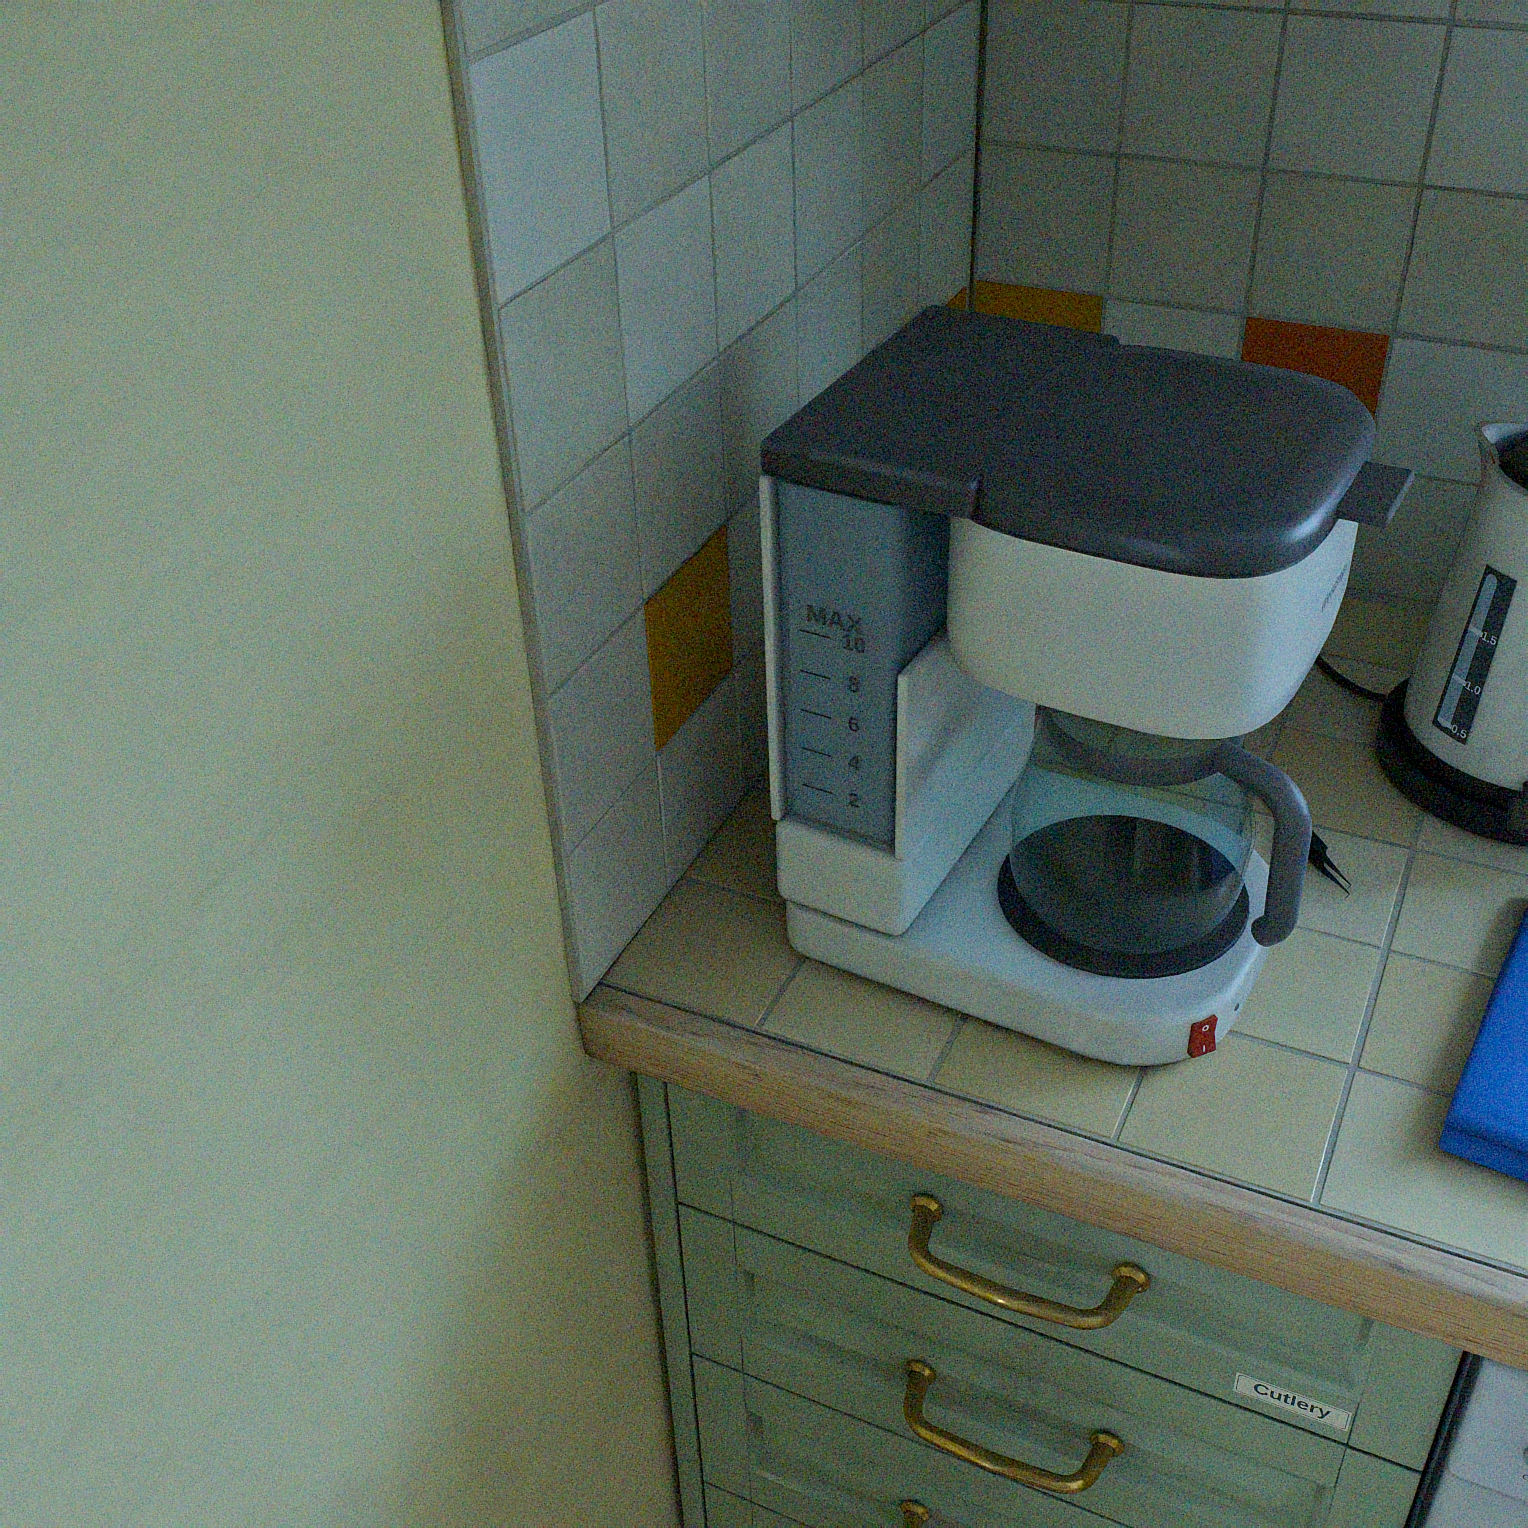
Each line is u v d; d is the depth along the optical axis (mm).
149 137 549
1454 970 970
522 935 901
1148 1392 1003
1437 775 1081
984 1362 1070
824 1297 1093
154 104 548
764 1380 1178
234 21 570
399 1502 923
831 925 960
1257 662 758
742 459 994
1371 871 1040
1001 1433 1092
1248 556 724
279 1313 774
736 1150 1053
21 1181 605
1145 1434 1034
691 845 1056
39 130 510
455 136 693
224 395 607
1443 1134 859
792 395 1038
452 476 746
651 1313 1203
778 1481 1244
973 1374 1074
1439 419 1198
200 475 605
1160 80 1156
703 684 1017
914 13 1074
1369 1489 965
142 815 618
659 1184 1104
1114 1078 912
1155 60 1151
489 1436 1007
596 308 807
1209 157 1170
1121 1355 996
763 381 996
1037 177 1228
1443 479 1222
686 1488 1308
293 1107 747
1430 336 1172
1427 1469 999
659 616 943
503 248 727
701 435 939
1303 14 1098
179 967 656
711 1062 948
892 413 825
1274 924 869
